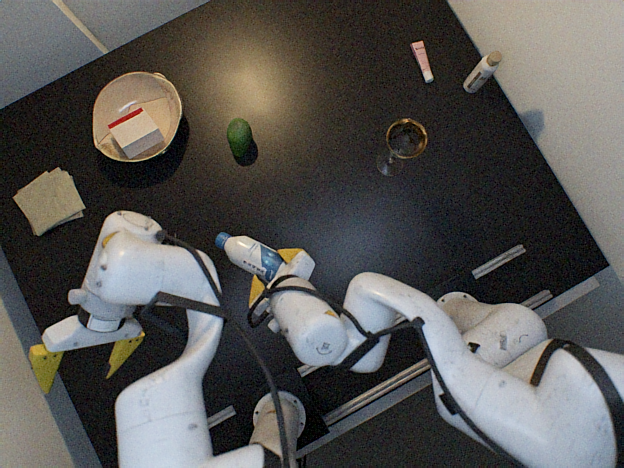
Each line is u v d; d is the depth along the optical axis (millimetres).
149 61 1059
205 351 425
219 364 977
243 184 1023
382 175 1023
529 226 1007
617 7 718
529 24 932
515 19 966
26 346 1166
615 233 990
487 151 1028
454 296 954
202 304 459
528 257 999
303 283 582
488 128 1034
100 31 1209
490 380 423
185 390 382
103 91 985
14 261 1006
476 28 1117
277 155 1030
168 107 1030
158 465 337
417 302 480
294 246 1006
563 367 373
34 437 1039
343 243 1006
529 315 662
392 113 1040
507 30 1009
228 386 971
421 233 1007
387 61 1055
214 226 1012
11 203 1022
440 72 1051
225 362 977
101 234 496
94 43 1170
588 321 1279
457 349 454
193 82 1052
